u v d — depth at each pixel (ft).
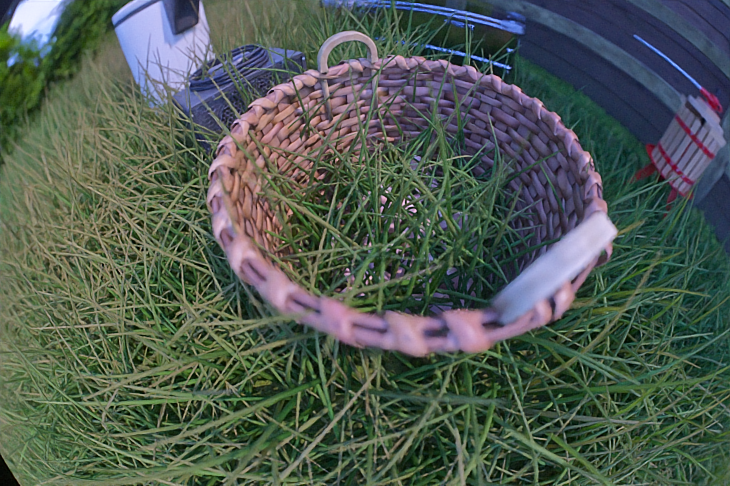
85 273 1.141
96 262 1.261
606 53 2.369
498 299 0.552
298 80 1.203
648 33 1.718
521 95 1.176
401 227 1.591
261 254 0.930
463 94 1.442
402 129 1.759
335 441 1.195
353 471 0.881
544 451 0.520
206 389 1.018
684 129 1.276
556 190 1.112
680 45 1.281
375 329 0.608
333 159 1.629
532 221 1.296
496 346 1.084
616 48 2.162
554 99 3.106
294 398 0.972
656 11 1.150
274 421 0.693
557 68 3.793
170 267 1.294
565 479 0.779
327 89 1.365
